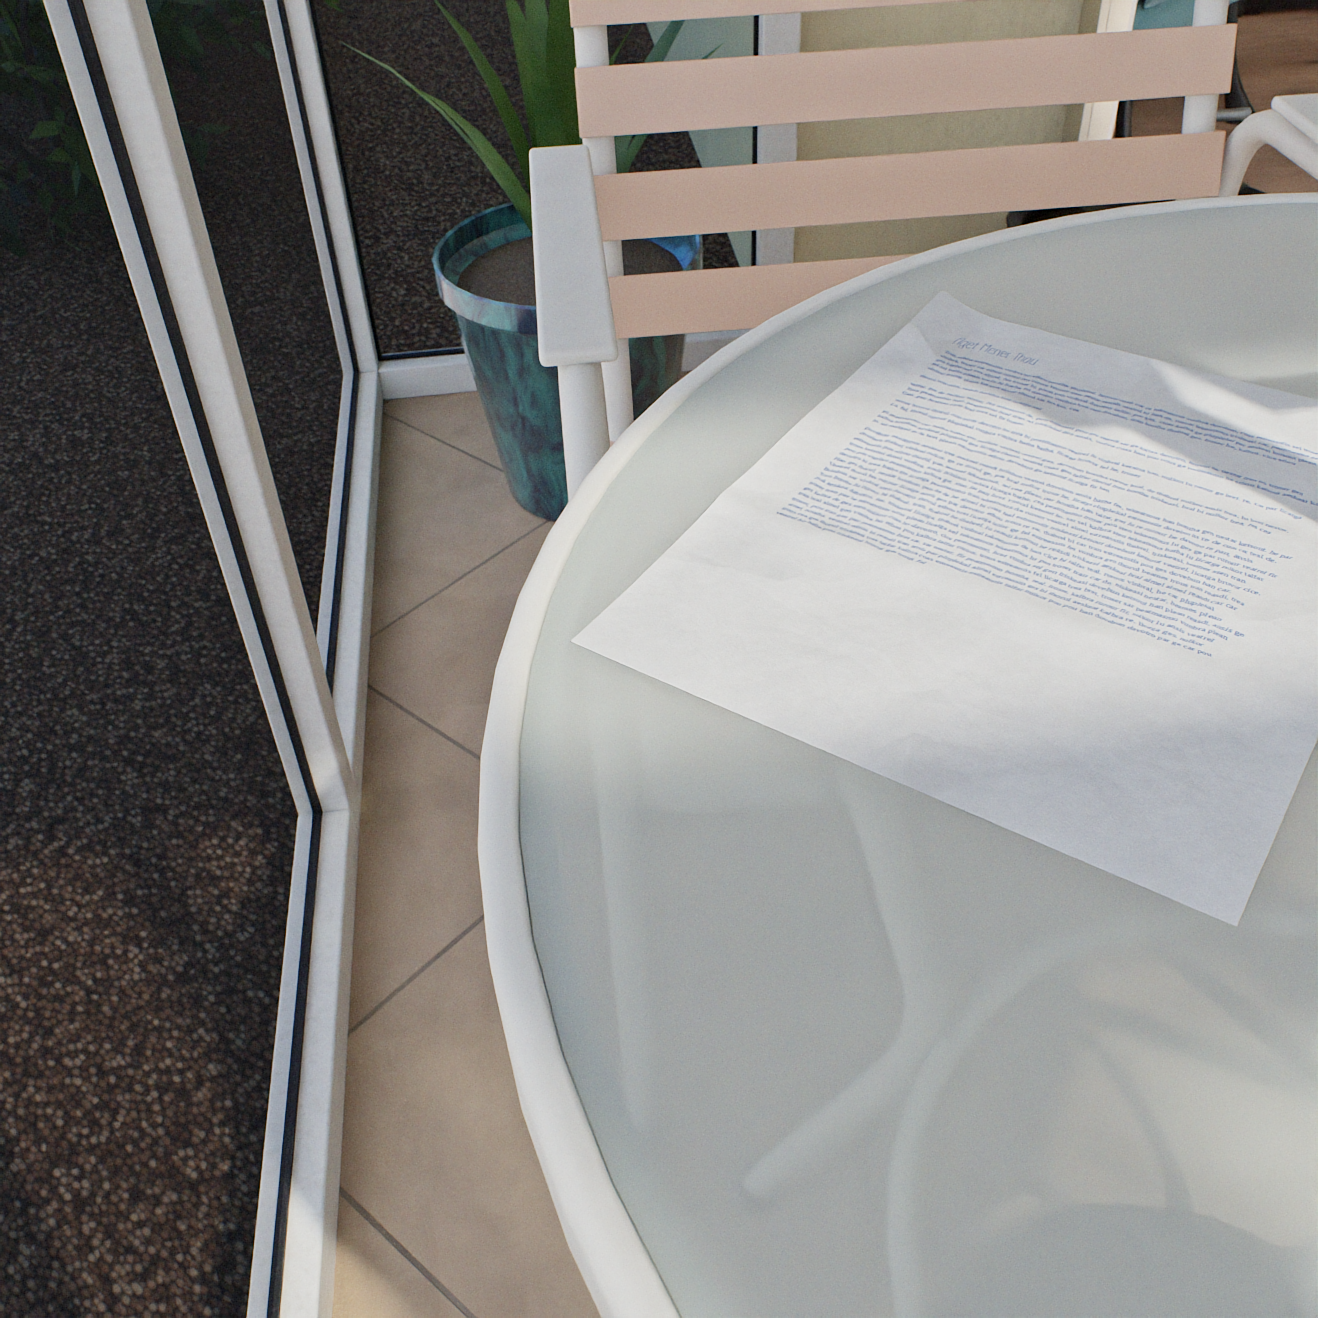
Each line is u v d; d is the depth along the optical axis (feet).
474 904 4.162
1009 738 1.318
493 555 5.528
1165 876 1.182
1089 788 1.264
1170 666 1.381
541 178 3.033
